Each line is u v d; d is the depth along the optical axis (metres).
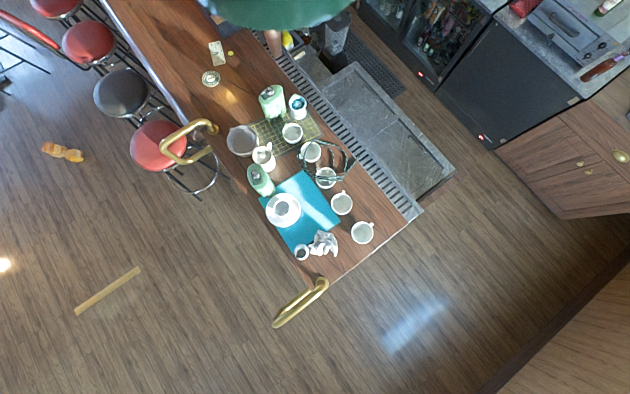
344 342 1.964
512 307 2.025
